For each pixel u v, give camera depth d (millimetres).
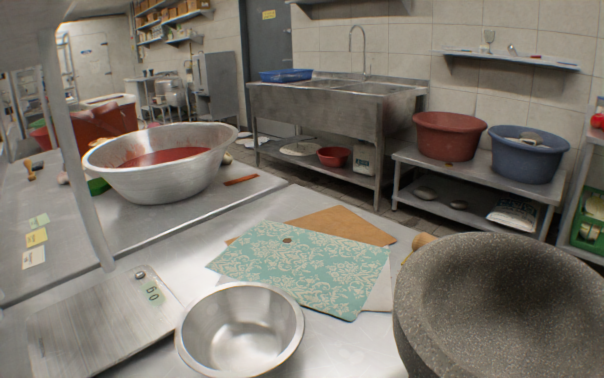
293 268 504
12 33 290
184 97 4632
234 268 507
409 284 264
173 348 362
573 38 1597
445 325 318
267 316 397
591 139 1218
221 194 770
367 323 400
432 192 2222
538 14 1702
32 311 393
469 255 327
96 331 355
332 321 406
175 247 568
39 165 1016
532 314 298
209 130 933
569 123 1796
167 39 5263
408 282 267
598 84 1576
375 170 2479
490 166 1957
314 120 2515
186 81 4470
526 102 1972
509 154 1685
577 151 1807
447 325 320
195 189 748
